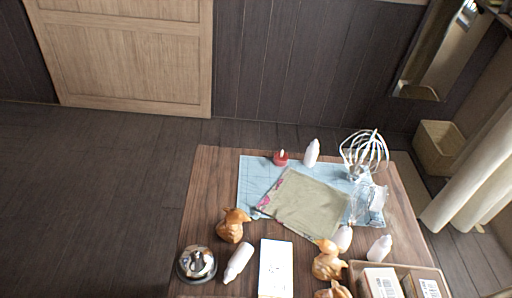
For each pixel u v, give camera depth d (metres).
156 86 2.276
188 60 2.129
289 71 2.181
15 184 1.891
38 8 1.920
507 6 1.846
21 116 2.308
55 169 1.994
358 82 2.216
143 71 2.197
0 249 1.608
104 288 1.517
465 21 1.883
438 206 1.581
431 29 1.923
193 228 0.765
